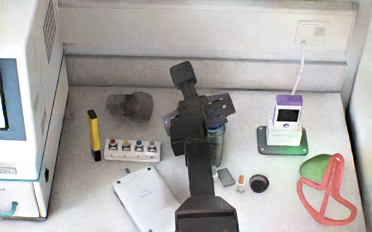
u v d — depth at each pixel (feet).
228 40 5.777
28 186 4.905
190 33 5.725
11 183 4.883
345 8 5.579
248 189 5.525
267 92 6.286
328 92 6.305
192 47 5.840
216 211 3.709
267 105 6.173
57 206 5.344
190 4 5.536
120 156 5.650
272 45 5.815
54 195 5.415
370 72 5.562
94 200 5.397
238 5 5.549
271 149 5.786
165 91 6.249
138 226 5.169
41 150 4.957
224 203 3.749
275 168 5.682
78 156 5.696
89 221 5.260
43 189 5.060
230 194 5.485
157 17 5.604
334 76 6.182
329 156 5.496
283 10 5.554
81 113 6.028
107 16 5.597
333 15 5.583
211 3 5.555
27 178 4.849
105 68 6.121
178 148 4.180
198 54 6.050
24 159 4.736
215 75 6.179
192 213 3.701
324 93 6.304
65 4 5.513
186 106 4.357
